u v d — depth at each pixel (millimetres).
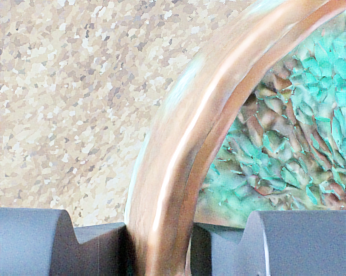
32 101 472
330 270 129
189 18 446
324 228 133
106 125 481
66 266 140
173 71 463
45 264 129
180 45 454
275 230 132
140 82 466
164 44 454
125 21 446
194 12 444
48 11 442
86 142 487
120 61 459
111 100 472
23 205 511
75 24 446
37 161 494
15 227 132
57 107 474
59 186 504
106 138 486
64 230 137
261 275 133
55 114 476
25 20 445
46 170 497
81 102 472
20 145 487
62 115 477
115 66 460
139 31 449
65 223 138
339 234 132
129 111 476
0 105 473
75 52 455
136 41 452
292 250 130
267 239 131
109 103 473
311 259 130
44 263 129
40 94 469
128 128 482
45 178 500
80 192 507
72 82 465
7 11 442
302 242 131
